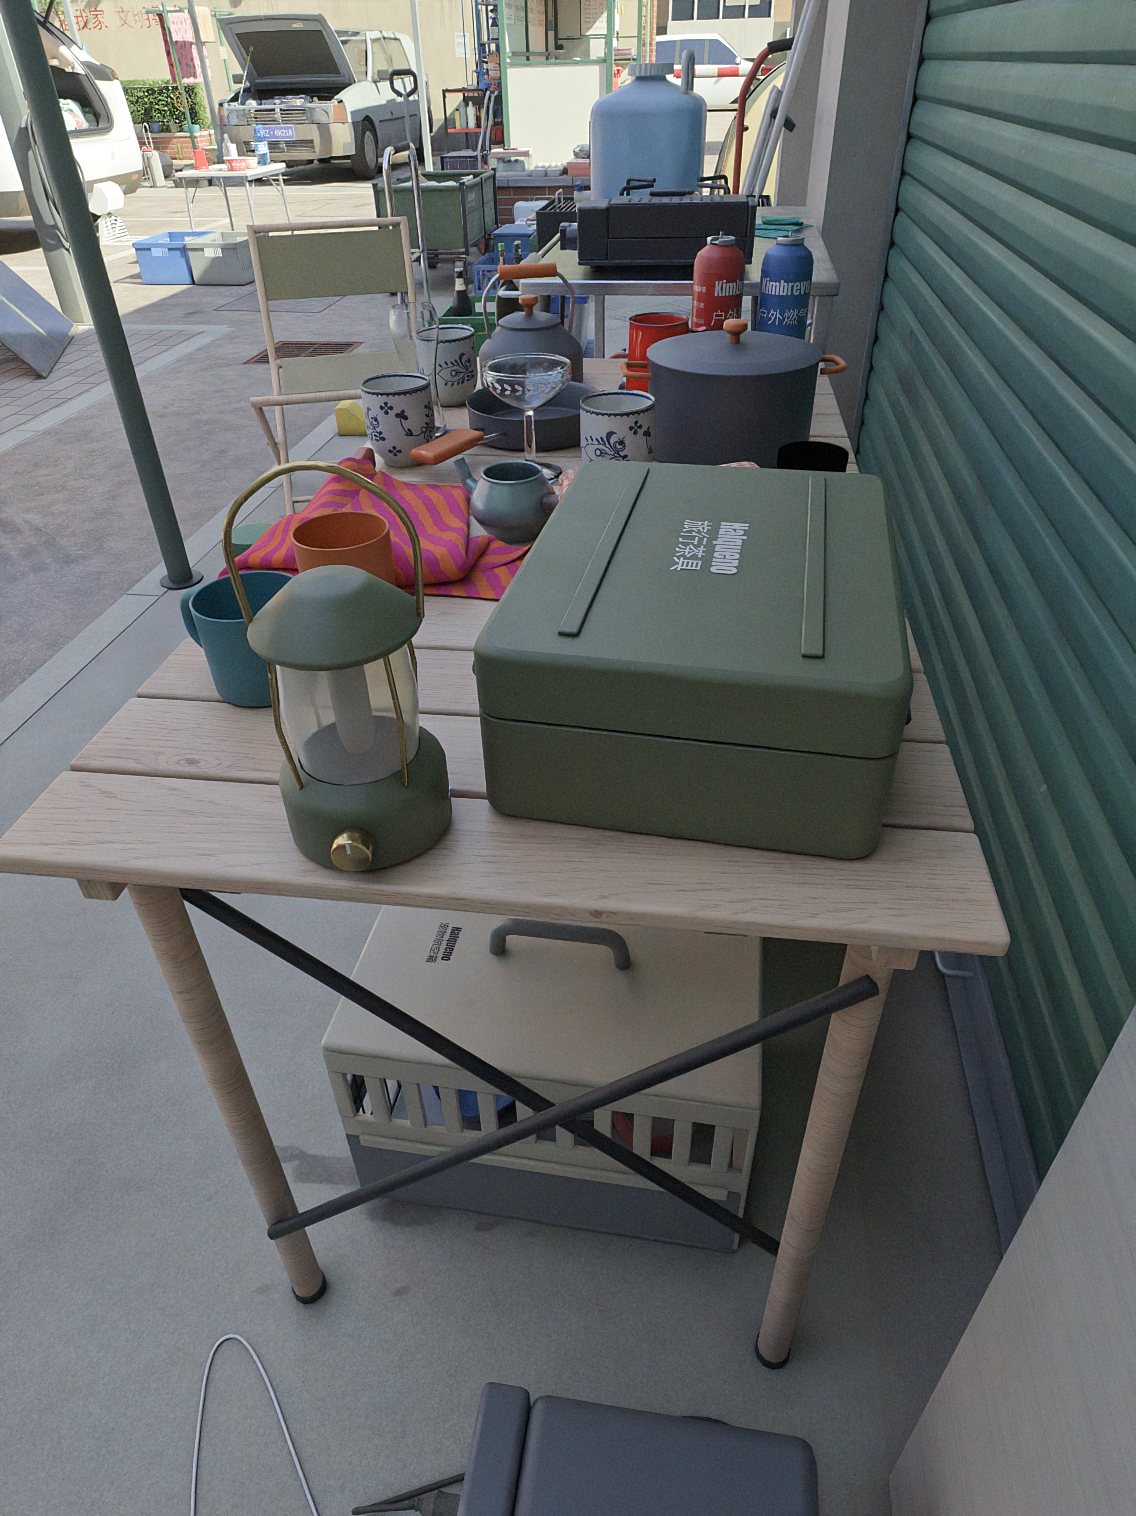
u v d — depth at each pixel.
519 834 0.577
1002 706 1.271
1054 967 1.024
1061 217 1.197
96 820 0.598
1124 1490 0.451
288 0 13.710
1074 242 1.124
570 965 1.022
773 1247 0.881
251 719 0.686
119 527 2.789
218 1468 0.905
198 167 6.203
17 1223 1.103
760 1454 0.727
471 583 0.850
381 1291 1.032
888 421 2.270
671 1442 0.735
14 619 2.333
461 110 10.058
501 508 0.892
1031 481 1.213
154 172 11.110
